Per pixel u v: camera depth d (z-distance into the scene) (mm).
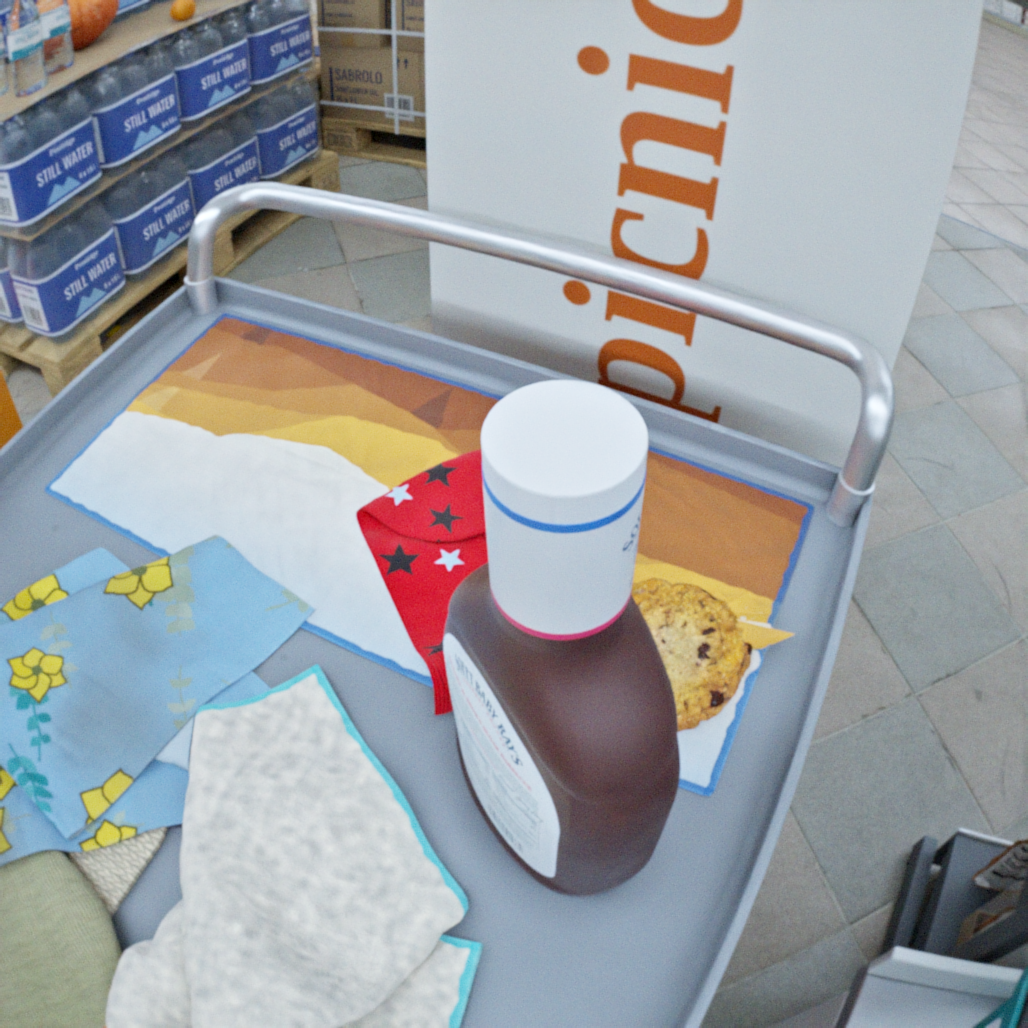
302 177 2404
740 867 360
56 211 1657
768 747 406
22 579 463
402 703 422
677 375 695
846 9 425
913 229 511
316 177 2467
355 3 2346
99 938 299
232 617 452
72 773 366
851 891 1138
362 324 610
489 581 273
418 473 515
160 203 1927
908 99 448
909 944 1059
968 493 1742
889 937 1042
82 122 1556
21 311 1786
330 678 430
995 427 1908
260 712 408
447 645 313
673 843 371
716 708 413
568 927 343
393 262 2294
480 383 592
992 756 1287
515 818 309
